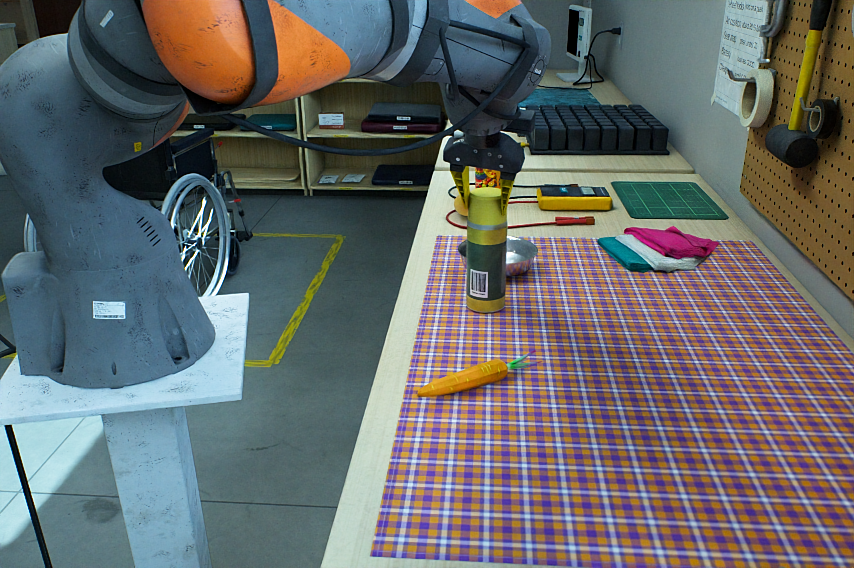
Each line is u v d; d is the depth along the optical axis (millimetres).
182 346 1055
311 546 1995
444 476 851
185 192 3079
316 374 2821
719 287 1326
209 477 2265
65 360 1001
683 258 1414
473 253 1203
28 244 3071
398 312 1248
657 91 2557
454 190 1896
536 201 1748
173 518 1183
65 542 2016
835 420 944
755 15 1606
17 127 872
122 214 970
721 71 1838
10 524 2082
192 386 1003
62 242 949
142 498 1157
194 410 2604
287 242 4137
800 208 1302
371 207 4702
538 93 3200
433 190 1898
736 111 1719
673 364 1078
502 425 942
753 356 1097
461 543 753
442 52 803
